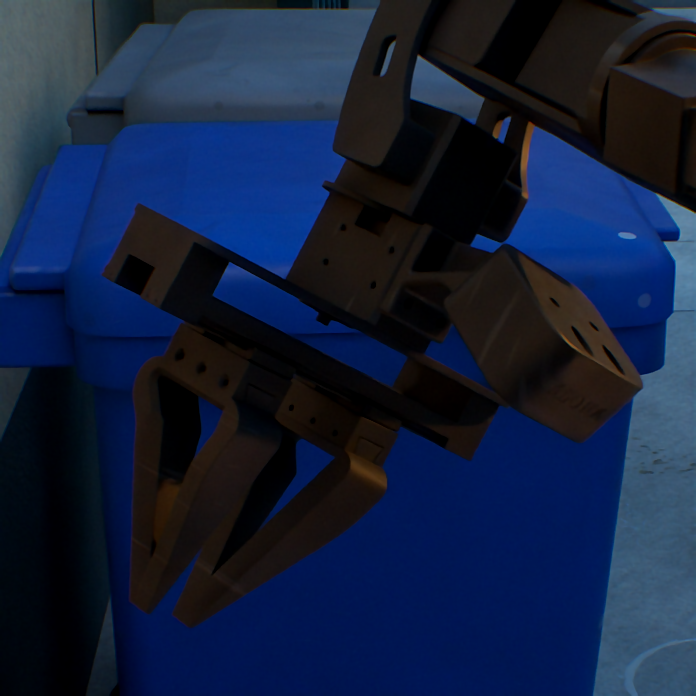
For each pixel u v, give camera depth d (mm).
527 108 586
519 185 637
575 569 1661
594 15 577
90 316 1537
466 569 1656
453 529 1640
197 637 1669
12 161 2142
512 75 603
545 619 1679
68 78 2574
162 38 2407
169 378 640
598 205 1645
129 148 1839
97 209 1660
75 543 2599
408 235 613
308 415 662
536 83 585
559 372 558
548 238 1566
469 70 598
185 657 1676
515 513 1637
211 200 1637
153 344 1546
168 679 1684
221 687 1690
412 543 1643
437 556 1650
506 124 1880
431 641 1682
